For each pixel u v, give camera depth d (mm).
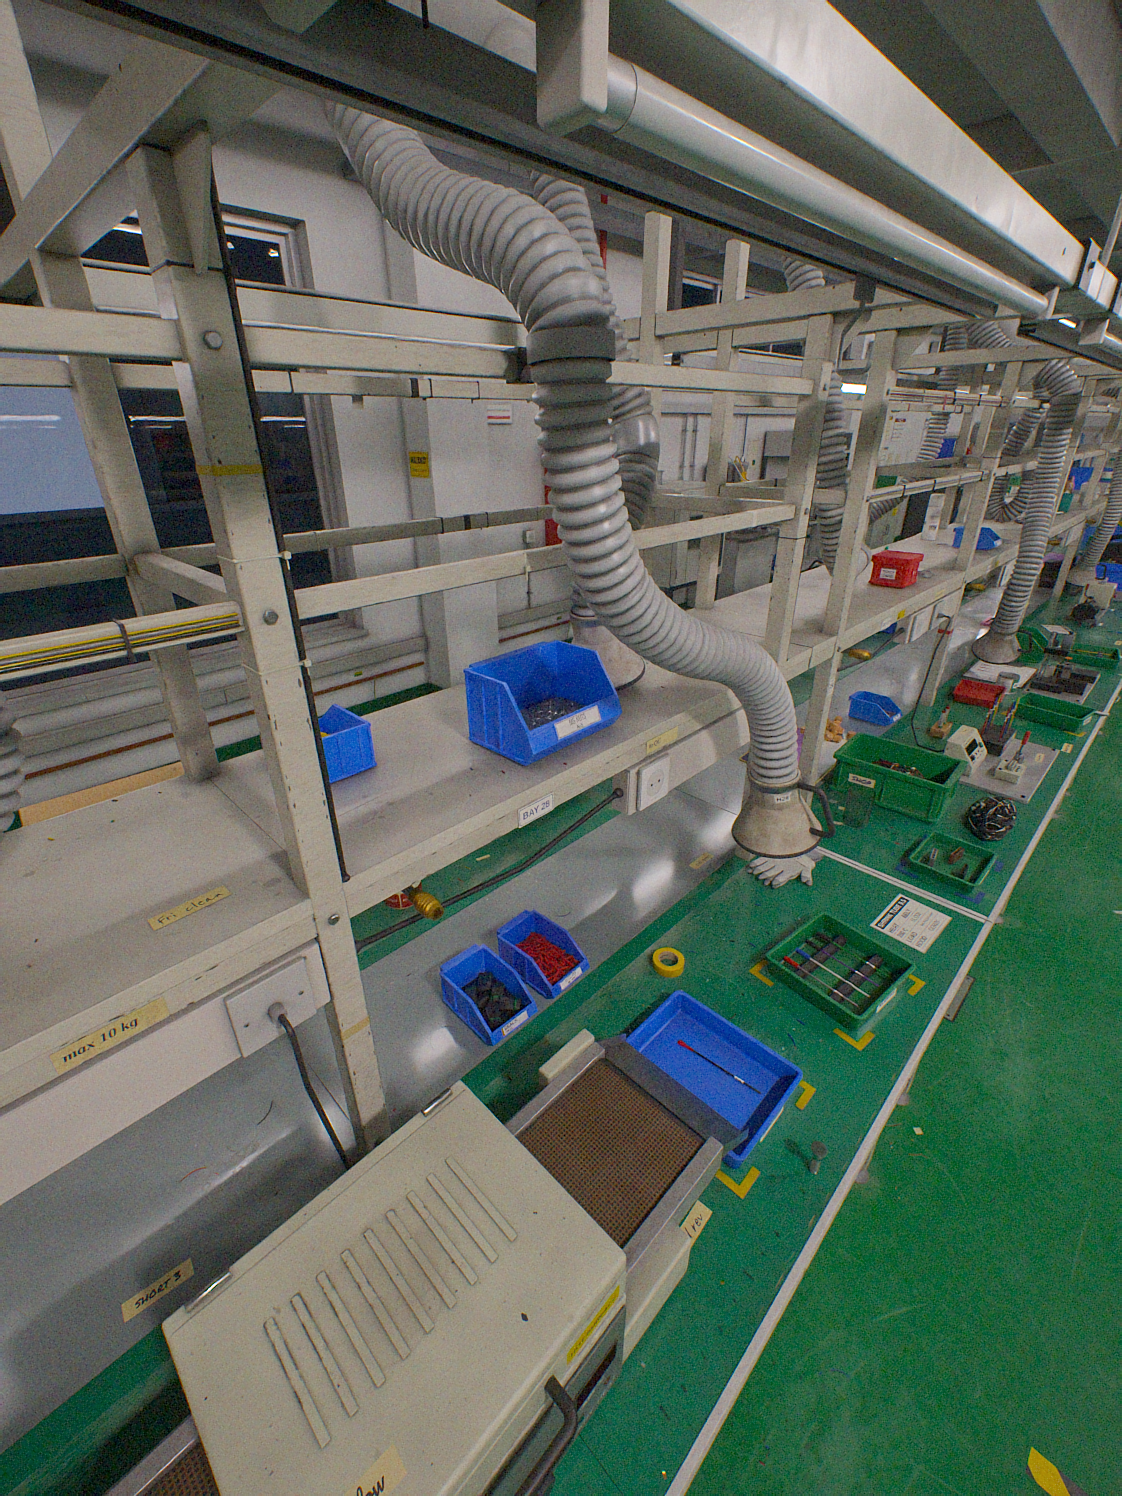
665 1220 749
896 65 3292
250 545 538
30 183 637
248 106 375
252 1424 513
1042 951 2363
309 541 952
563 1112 878
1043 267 754
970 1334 1370
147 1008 600
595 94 276
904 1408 1268
